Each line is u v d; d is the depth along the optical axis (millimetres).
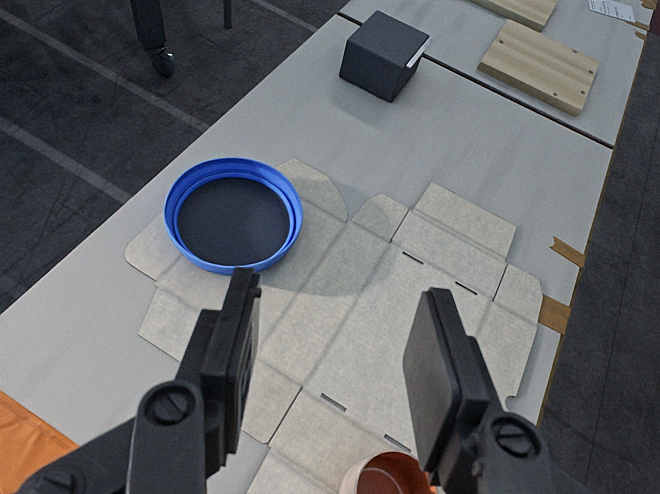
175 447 78
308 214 643
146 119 1851
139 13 1727
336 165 704
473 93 851
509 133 808
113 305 534
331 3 2494
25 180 1615
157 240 584
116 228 587
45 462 443
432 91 835
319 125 743
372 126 762
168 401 87
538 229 701
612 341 1654
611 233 1931
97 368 495
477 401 91
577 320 1677
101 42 2043
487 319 601
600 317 1700
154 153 1768
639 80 2575
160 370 505
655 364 1633
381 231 648
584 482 1380
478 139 787
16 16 2042
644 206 2049
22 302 520
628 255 1882
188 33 2172
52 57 1947
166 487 72
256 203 633
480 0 1009
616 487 1387
